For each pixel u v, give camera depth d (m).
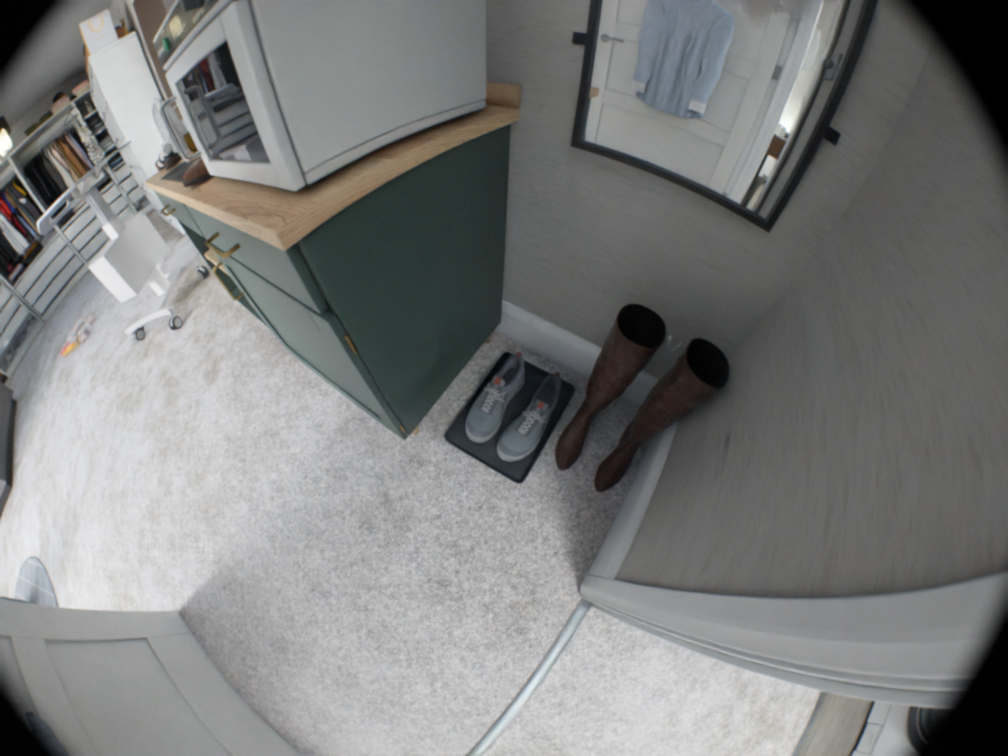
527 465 0.947
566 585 0.768
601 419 1.024
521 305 1.031
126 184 1.991
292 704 0.542
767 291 0.497
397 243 0.476
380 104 0.300
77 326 1.360
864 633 0.075
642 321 0.674
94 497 0.778
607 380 0.725
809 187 0.303
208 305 1.359
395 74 0.283
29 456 0.792
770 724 0.403
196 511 0.829
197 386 1.097
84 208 1.602
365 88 0.268
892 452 0.135
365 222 0.395
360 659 0.650
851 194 0.251
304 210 0.292
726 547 0.335
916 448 0.107
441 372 0.884
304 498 0.888
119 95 0.704
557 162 0.582
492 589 0.769
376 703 0.580
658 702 0.552
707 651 0.268
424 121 0.373
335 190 0.311
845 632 0.091
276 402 1.060
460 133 0.422
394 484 0.922
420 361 0.747
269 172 0.283
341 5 0.166
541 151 0.579
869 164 0.193
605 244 0.681
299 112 0.229
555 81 0.434
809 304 0.362
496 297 0.960
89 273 1.930
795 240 0.386
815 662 0.101
